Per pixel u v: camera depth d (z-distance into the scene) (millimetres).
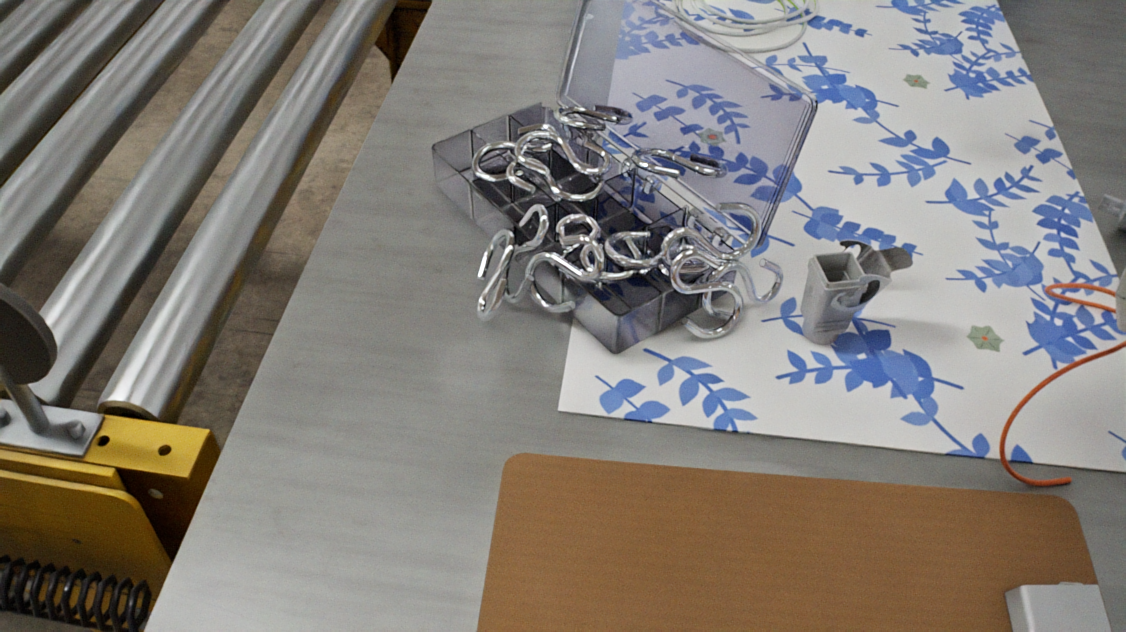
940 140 737
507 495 497
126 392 541
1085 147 742
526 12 868
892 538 481
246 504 492
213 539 477
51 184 694
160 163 697
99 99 762
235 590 457
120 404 541
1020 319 598
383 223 653
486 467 513
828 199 679
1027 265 635
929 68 816
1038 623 436
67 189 709
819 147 725
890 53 832
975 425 536
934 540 480
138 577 586
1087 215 676
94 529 548
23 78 783
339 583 462
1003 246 648
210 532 479
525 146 641
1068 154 734
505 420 536
